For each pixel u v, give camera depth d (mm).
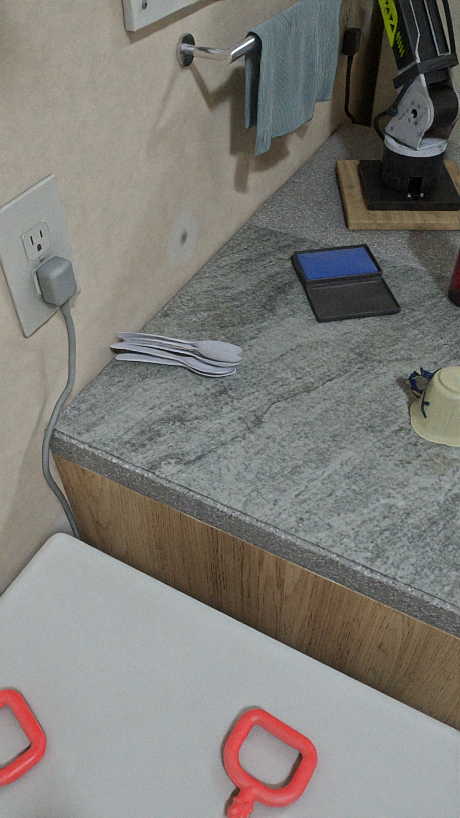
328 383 721
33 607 536
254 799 425
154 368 744
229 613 769
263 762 449
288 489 620
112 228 685
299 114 845
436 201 947
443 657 589
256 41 695
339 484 622
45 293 598
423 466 635
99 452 660
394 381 721
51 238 595
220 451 655
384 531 584
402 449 651
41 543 775
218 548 666
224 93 799
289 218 978
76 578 554
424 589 543
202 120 774
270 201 1016
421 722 466
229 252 911
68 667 500
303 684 487
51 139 558
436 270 874
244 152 907
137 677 493
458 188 1004
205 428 677
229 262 893
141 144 680
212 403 703
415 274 865
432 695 652
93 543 837
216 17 723
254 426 678
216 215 896
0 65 481
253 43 691
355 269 851
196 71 725
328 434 668
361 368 737
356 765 446
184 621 525
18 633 520
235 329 791
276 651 506
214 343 713
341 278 839
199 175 814
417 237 934
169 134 721
